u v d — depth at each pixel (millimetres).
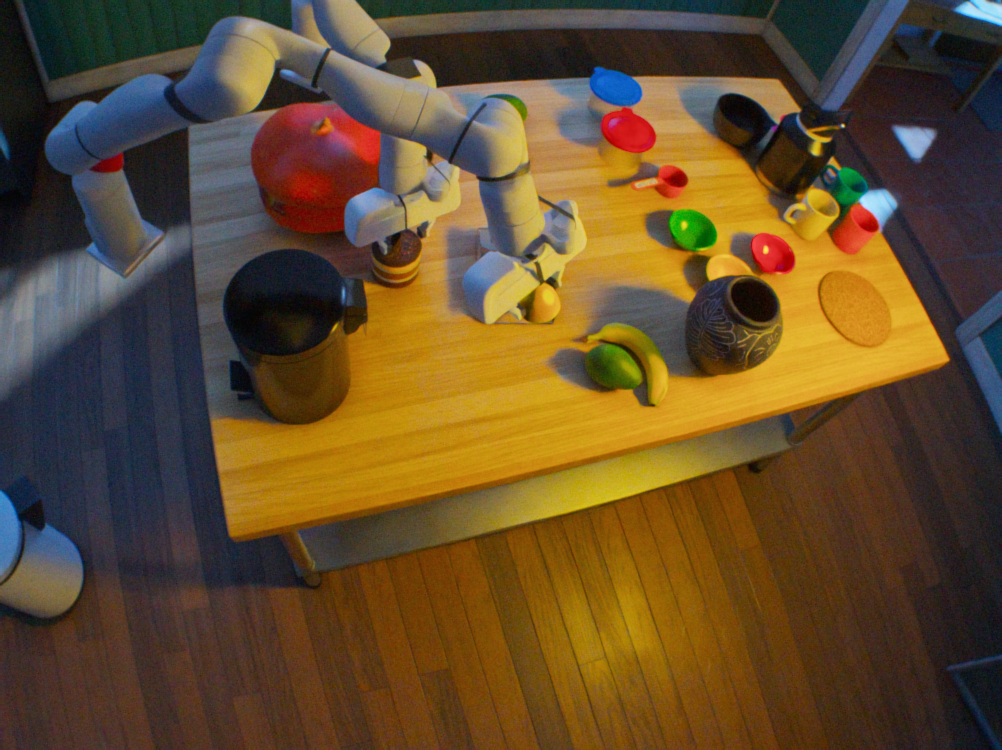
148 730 1567
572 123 1507
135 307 2085
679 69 3015
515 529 1983
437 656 1797
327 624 1786
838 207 1508
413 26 2785
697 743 1783
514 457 1150
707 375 1276
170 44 2435
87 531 1765
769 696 1867
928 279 2717
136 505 1826
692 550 2034
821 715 1857
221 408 1105
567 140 1480
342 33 883
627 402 1226
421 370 1191
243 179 1309
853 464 2249
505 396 1194
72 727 1520
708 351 1172
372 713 1703
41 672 1564
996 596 2114
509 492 1765
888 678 1933
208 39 682
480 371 1207
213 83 672
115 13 2186
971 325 2511
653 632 1910
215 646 1705
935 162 3130
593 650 1865
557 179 1424
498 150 773
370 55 899
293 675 1711
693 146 1542
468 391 1188
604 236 1377
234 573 1800
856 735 1839
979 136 3383
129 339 2035
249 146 1348
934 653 1989
